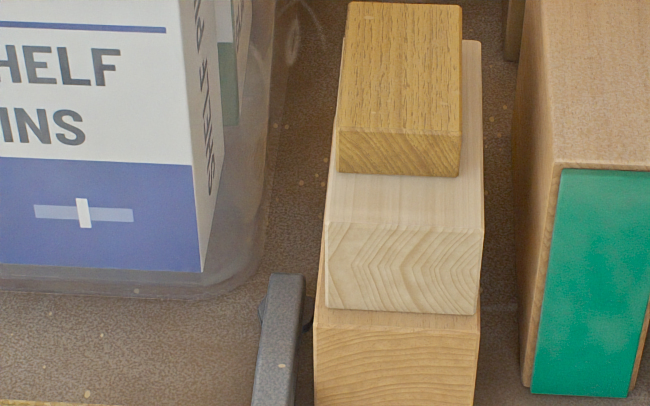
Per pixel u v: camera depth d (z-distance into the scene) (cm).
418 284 46.4
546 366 49.3
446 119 45.4
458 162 45.8
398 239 45.0
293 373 48.9
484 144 60.5
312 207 57.7
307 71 64.2
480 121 48.5
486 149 60.3
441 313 47.2
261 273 55.0
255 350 52.2
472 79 50.1
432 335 47.0
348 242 45.3
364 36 48.6
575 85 46.1
